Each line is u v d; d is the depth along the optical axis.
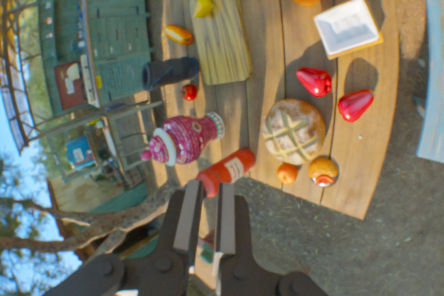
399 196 0.883
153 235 5.609
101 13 1.560
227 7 0.475
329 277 1.504
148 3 1.983
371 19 0.238
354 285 1.297
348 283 1.345
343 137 0.411
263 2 0.416
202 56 0.618
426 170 0.717
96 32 1.599
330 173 0.450
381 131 0.338
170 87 2.246
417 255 0.803
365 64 0.317
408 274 0.863
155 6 1.908
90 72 1.745
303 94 0.449
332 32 0.323
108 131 2.108
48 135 1.793
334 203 0.482
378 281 1.092
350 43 0.293
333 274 1.455
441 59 0.311
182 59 0.631
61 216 2.424
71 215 2.516
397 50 0.254
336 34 0.318
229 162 0.578
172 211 0.075
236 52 0.519
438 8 0.244
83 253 3.759
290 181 0.518
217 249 0.059
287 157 0.448
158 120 2.785
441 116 0.368
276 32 0.432
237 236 0.068
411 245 0.843
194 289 5.907
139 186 4.458
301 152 0.429
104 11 1.580
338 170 0.447
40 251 1.269
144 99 2.915
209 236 2.219
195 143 0.576
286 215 1.660
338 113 0.402
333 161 0.450
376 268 1.094
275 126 0.441
